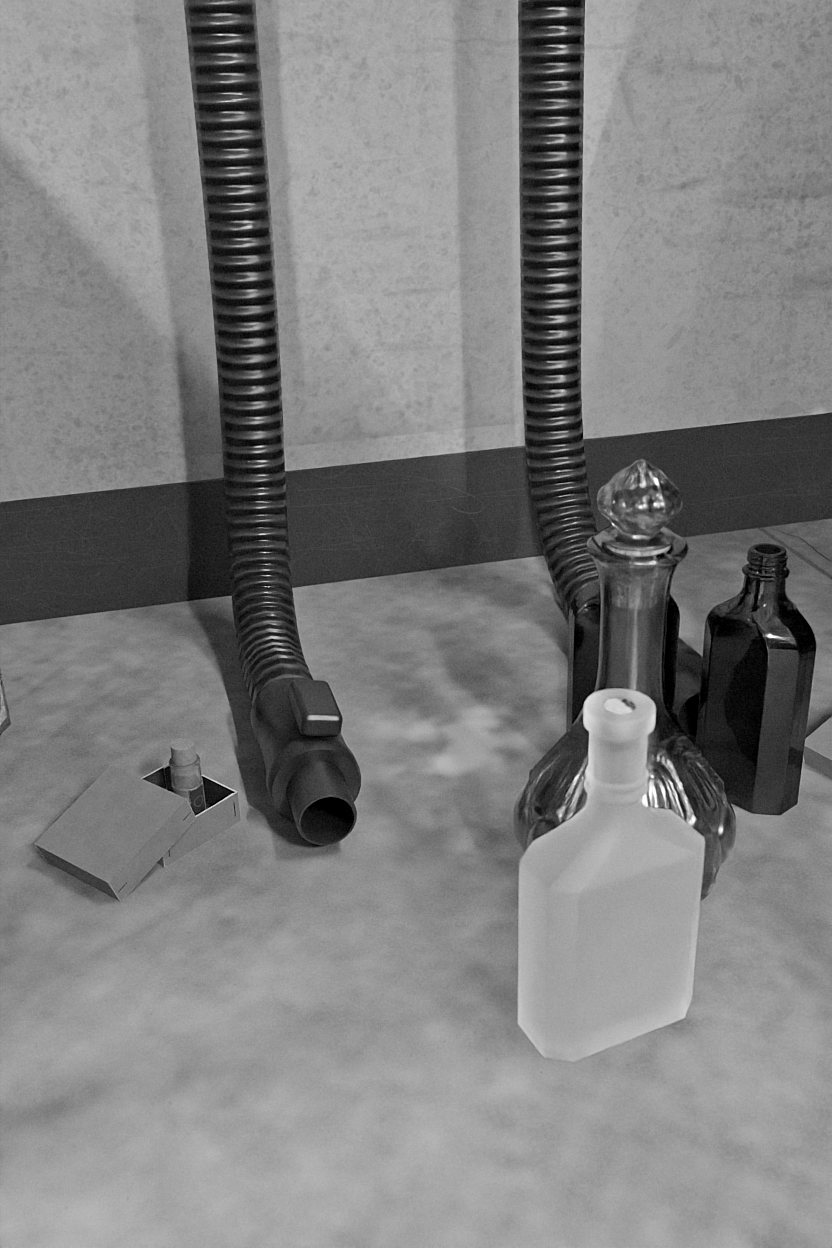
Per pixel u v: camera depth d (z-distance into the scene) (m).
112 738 0.814
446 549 1.052
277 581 0.876
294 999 0.587
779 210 1.007
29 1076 0.548
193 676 0.890
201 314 0.924
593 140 0.945
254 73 0.772
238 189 0.791
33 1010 0.586
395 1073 0.544
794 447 1.098
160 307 0.914
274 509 0.882
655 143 0.958
